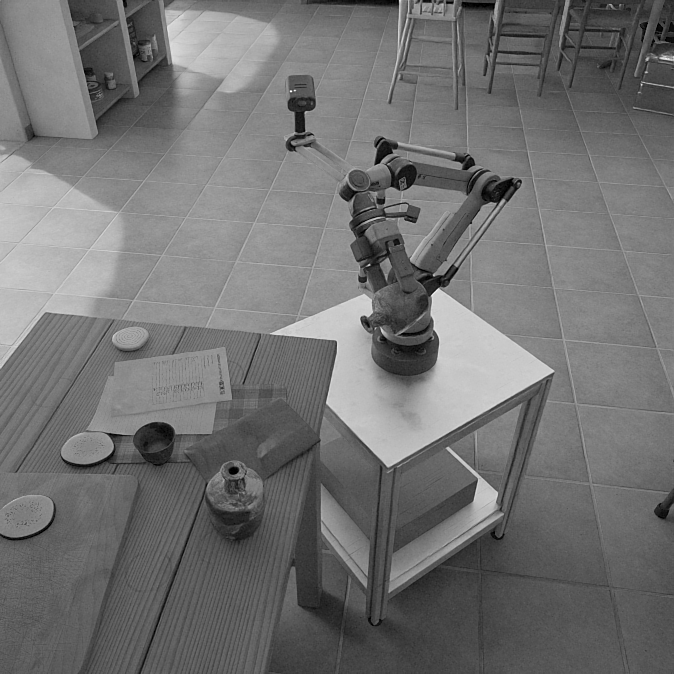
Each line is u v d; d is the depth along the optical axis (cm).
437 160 392.5
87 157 394.7
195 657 83.7
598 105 460.7
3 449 109.7
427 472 182.6
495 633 173.5
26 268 303.9
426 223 336.0
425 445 136.4
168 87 486.6
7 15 373.0
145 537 96.9
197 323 273.2
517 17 451.4
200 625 86.9
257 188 364.8
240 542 96.4
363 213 116.6
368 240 116.8
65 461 106.9
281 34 590.4
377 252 115.5
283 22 620.4
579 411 235.2
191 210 345.9
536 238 325.1
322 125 432.5
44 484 102.0
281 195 358.6
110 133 421.9
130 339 129.6
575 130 427.2
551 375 153.8
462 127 430.5
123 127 429.3
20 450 109.5
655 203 352.7
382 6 666.2
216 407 117.0
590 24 460.7
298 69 517.8
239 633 86.0
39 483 102.1
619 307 282.2
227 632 86.1
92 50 451.5
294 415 112.9
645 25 573.7
